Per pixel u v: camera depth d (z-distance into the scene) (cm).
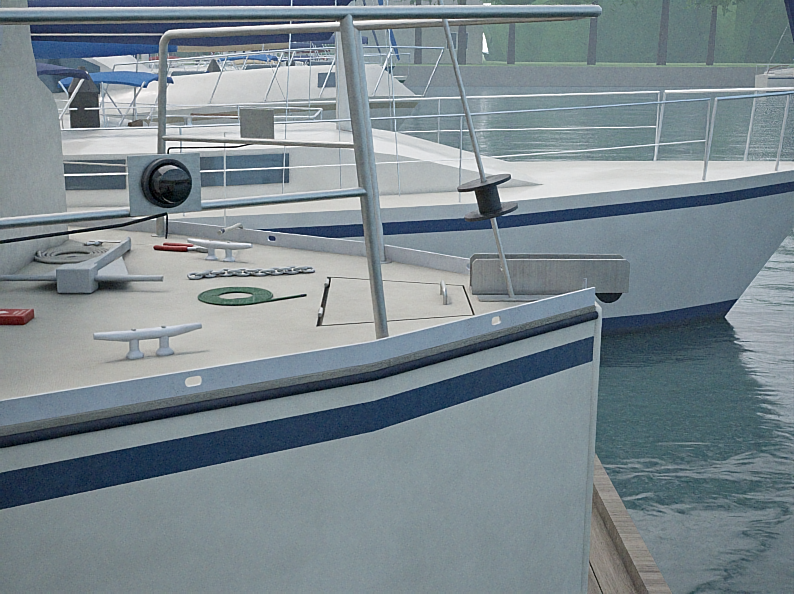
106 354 198.1
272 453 185.3
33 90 284.5
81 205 752.0
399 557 207.0
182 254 295.2
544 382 230.0
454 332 207.9
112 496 171.0
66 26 817.7
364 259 289.6
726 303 876.2
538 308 225.3
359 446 194.9
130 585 175.9
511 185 778.7
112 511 171.6
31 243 283.2
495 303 240.0
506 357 219.3
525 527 234.4
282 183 755.2
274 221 712.9
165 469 175.0
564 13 210.6
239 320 223.6
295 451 187.7
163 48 309.1
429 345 203.6
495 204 236.4
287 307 235.1
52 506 166.0
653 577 327.9
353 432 193.5
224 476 181.2
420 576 212.4
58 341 206.8
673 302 836.0
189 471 177.5
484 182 235.2
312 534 193.3
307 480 190.3
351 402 192.0
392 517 203.6
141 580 176.8
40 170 290.6
